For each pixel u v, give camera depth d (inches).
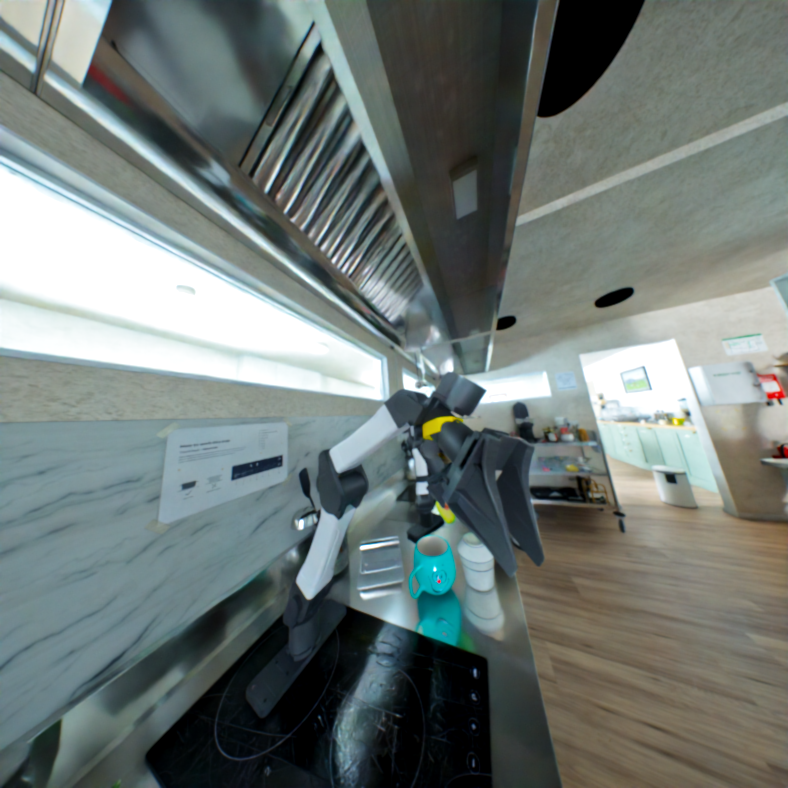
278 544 23.85
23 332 56.42
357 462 15.77
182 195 19.82
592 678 36.43
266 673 14.69
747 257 63.60
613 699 33.64
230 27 15.53
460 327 64.61
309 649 15.74
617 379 182.49
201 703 13.63
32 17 11.10
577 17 20.07
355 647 16.24
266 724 12.40
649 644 40.74
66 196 15.58
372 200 31.00
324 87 20.51
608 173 36.91
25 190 32.24
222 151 18.88
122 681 12.80
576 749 29.07
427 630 17.24
